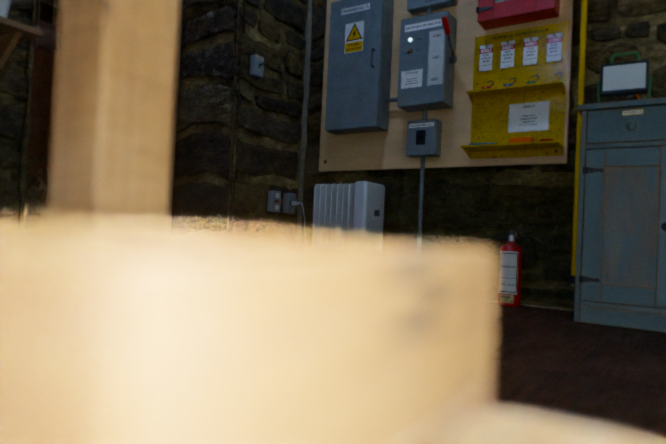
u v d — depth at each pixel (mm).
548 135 2617
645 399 1092
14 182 2000
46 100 5577
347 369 125
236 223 2999
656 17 2417
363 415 133
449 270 187
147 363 75
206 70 3107
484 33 2824
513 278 2562
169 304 80
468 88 2860
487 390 237
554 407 1017
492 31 2800
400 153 3072
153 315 76
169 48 486
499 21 2702
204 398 85
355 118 3087
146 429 75
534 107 2660
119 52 443
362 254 130
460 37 2898
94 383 74
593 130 2135
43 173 4352
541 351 1537
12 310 86
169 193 3220
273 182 3279
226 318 89
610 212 2094
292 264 105
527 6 2584
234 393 91
